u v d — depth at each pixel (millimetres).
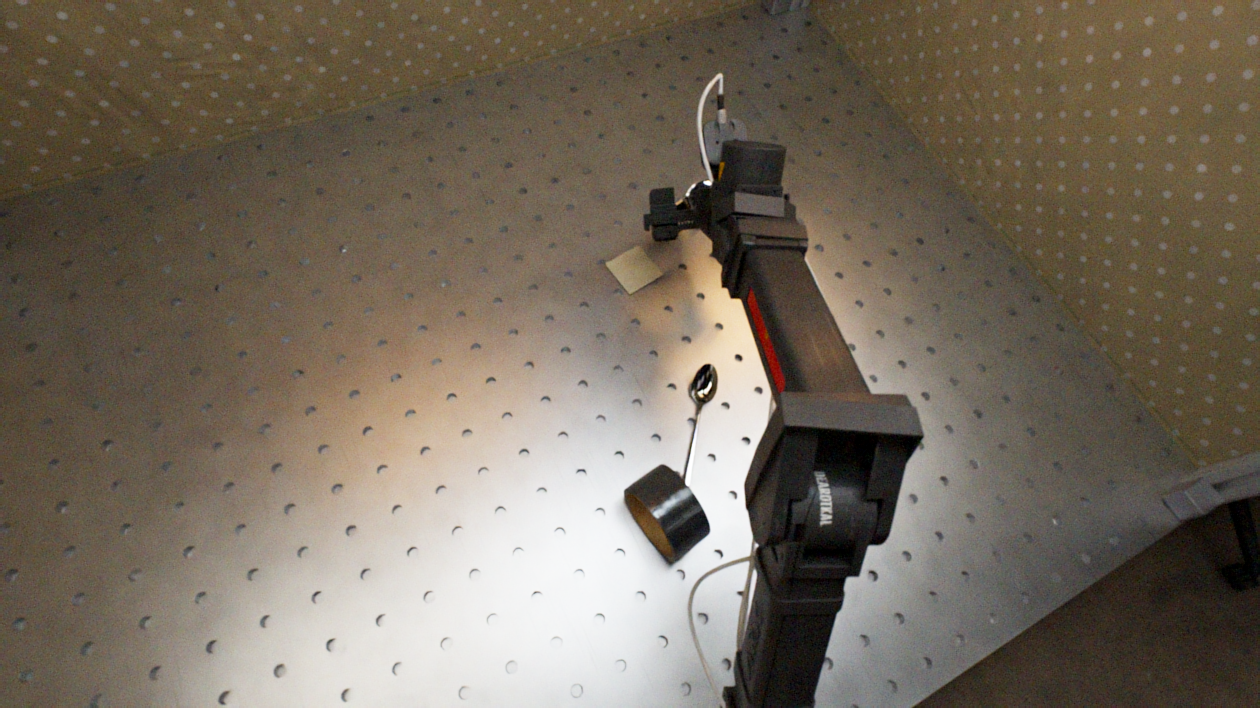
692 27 1146
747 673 537
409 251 891
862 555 453
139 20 755
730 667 718
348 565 716
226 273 847
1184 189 775
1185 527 1638
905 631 753
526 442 797
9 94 758
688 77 1093
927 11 988
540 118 1018
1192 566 1597
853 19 1120
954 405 885
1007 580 791
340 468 759
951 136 1032
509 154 982
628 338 873
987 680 1431
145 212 871
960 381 902
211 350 801
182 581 692
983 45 929
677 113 1055
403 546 730
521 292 884
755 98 1089
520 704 678
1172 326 845
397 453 773
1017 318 958
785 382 462
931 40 1000
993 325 948
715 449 820
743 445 827
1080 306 946
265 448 759
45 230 844
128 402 764
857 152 1063
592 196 966
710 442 823
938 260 988
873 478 432
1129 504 852
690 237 954
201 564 701
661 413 832
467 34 966
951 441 862
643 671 704
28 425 741
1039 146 911
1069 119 862
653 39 1122
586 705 685
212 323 816
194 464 743
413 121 987
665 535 687
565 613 720
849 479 450
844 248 977
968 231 1018
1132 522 842
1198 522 1648
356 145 957
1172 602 1553
